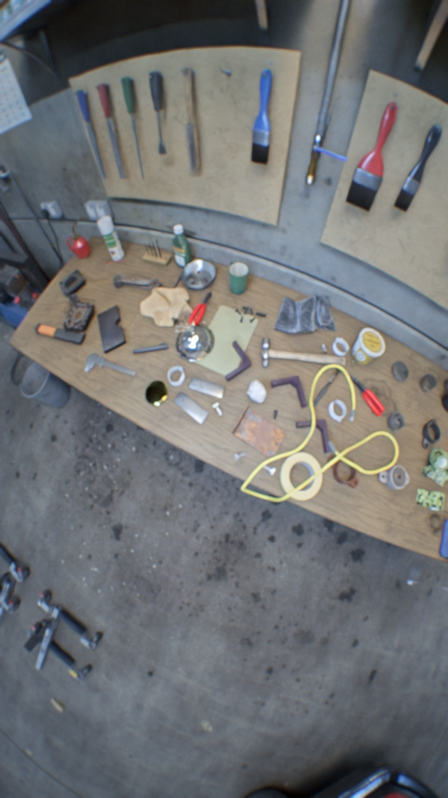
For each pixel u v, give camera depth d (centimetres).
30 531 139.9
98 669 110.0
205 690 109.8
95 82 37.4
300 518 149.4
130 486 155.0
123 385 78.8
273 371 80.7
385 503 66.4
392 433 73.8
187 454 162.9
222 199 67.7
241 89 36.2
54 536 140.4
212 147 52.7
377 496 67.2
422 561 135.1
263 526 148.0
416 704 93.9
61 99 43.7
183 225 87.1
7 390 178.0
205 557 141.3
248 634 124.4
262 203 64.0
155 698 105.7
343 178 47.1
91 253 103.4
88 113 45.5
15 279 120.1
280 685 111.0
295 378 76.7
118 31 25.6
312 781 76.6
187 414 75.7
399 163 36.8
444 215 40.0
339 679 110.1
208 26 24.8
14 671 97.9
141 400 77.1
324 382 79.7
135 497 152.7
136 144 53.4
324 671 113.2
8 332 200.9
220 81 35.5
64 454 160.7
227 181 61.4
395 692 101.0
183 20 23.7
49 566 132.7
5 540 135.3
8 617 114.2
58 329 83.6
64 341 85.3
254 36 25.5
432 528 62.8
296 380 76.5
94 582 132.1
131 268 97.9
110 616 124.9
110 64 34.2
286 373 80.5
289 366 81.4
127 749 86.6
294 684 110.8
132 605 128.7
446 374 82.1
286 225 70.7
